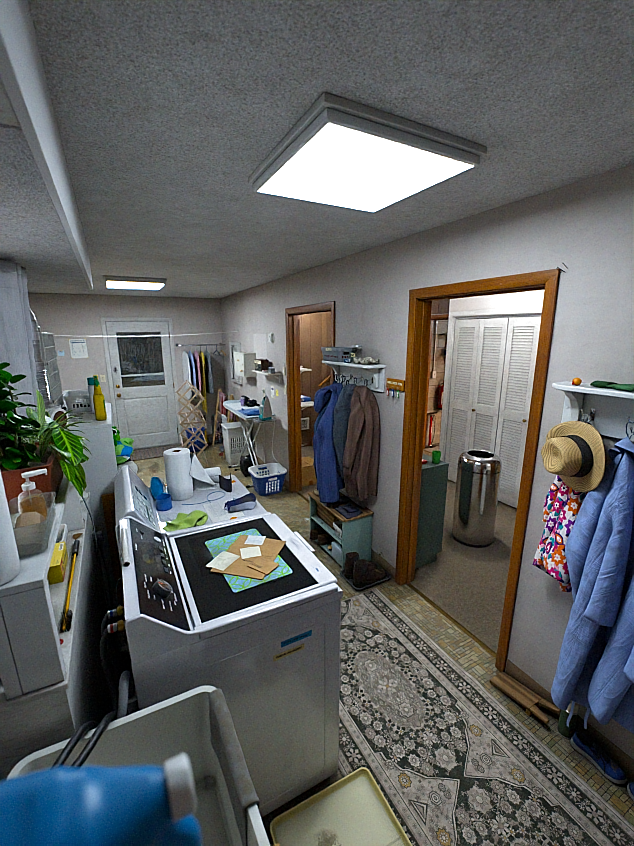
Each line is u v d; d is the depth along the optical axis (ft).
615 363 4.770
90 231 7.184
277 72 2.843
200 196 5.449
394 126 3.463
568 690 5.085
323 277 10.902
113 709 3.547
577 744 5.456
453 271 6.847
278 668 4.297
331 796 4.944
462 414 14.919
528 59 2.684
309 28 2.419
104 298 18.381
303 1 2.212
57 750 2.967
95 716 4.325
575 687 5.117
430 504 9.704
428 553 10.064
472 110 3.337
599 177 4.671
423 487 9.452
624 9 2.225
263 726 4.370
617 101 3.156
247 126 3.603
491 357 13.427
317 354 20.102
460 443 15.166
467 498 10.737
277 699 4.386
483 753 5.461
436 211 6.172
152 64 2.731
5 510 2.793
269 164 4.249
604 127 3.572
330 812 4.770
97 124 3.514
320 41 2.532
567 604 5.660
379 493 9.669
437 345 19.836
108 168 4.469
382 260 8.541
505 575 9.617
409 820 4.687
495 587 9.163
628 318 4.589
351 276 9.674
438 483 9.686
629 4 2.188
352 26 2.403
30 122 1.898
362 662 7.070
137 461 18.518
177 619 3.780
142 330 19.460
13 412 3.828
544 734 5.720
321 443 10.006
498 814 4.727
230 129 3.653
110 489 7.554
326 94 3.084
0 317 5.016
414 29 2.425
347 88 3.039
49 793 0.870
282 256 9.757
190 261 10.307
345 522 9.602
